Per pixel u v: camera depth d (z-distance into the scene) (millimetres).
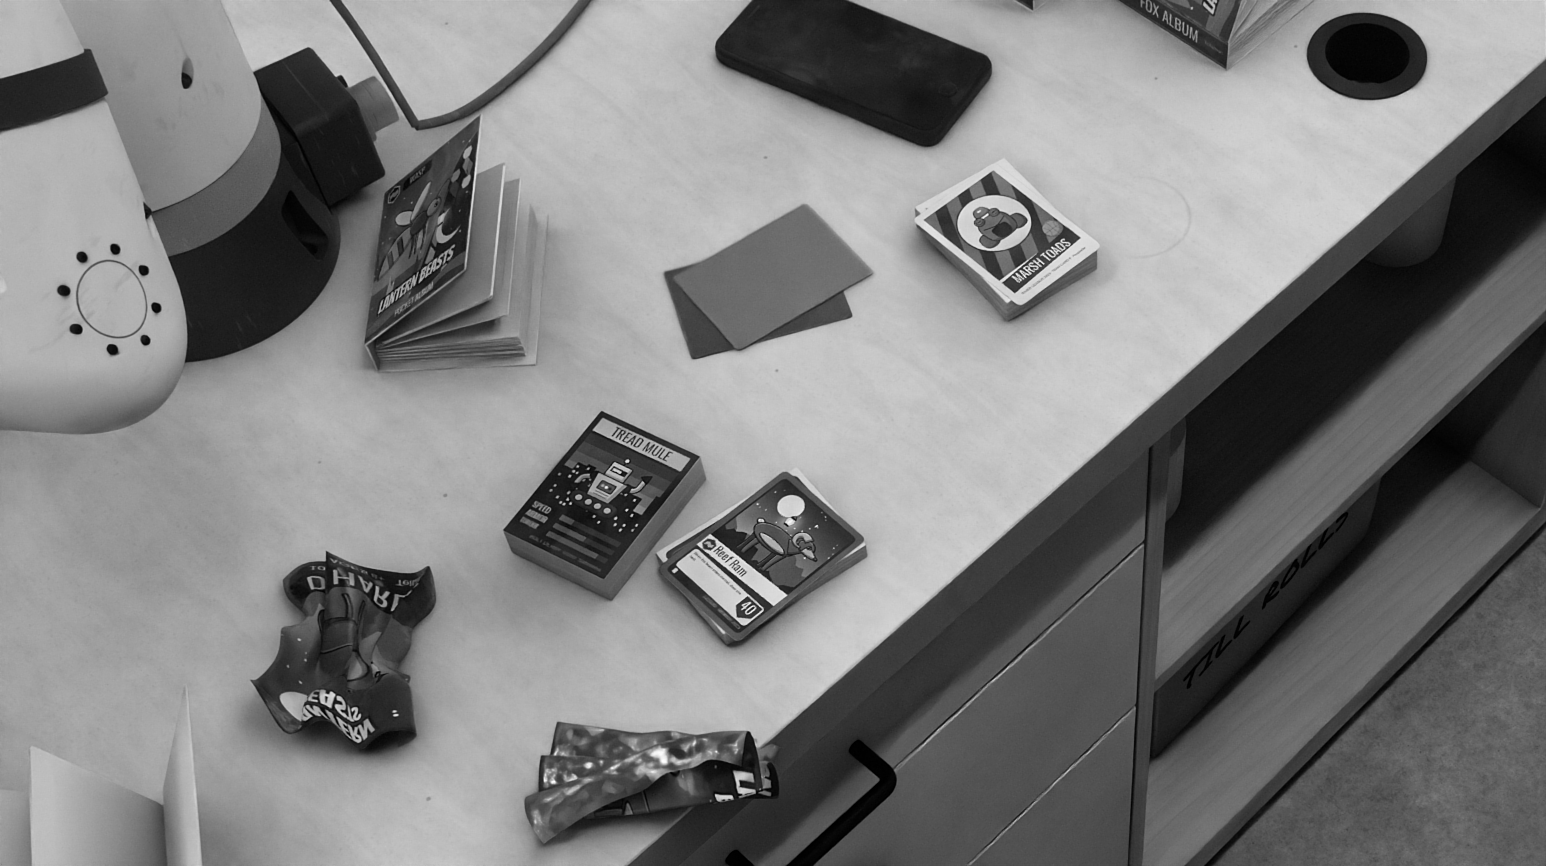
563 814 928
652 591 1014
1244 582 1500
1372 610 1944
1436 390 1583
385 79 1128
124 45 928
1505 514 1996
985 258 1095
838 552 1012
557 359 1083
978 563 1029
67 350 759
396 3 1208
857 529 1032
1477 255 1647
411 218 1075
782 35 1180
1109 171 1146
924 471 1049
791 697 986
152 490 1043
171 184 996
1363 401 1578
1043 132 1159
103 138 760
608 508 1014
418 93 1173
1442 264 1643
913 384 1075
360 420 1064
